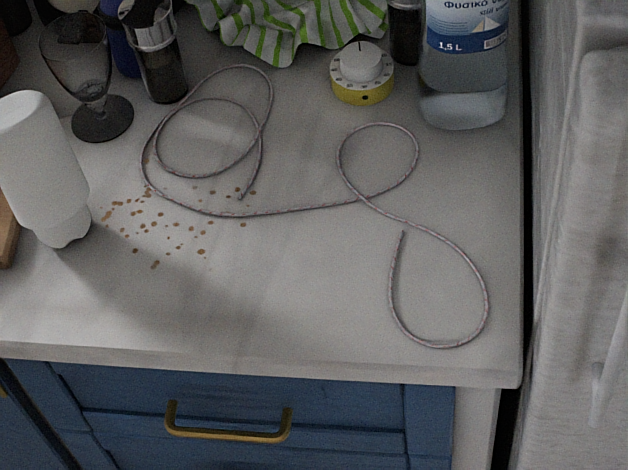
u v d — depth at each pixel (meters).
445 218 0.920
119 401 1.003
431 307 0.870
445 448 0.999
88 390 0.990
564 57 0.657
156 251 0.924
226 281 0.900
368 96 0.993
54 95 1.045
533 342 0.883
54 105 1.037
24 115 0.797
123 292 0.901
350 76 0.988
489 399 0.948
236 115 1.009
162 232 0.935
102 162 0.988
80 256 0.927
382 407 0.951
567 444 0.897
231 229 0.931
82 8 1.055
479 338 0.850
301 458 1.056
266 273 0.902
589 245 0.645
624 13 0.575
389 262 0.898
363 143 0.976
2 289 0.913
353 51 0.993
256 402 0.970
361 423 0.985
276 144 0.984
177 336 0.872
